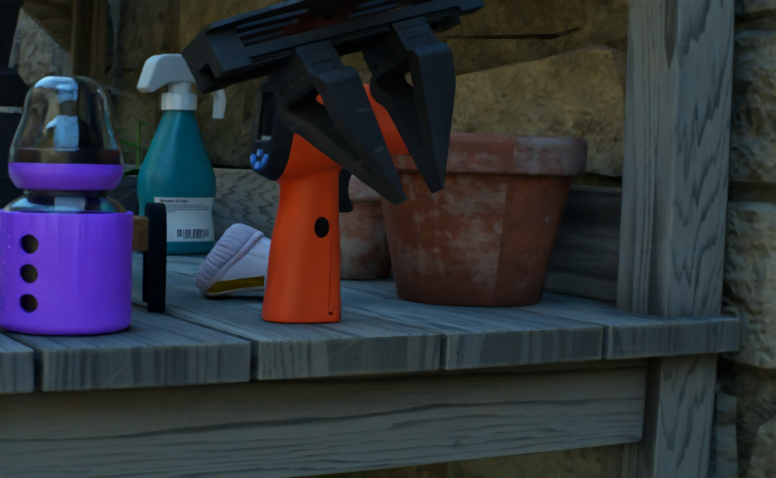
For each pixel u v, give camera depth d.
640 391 0.867
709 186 0.864
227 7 1.605
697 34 0.848
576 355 0.798
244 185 1.466
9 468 0.672
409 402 0.783
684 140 0.850
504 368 0.813
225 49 0.614
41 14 1.889
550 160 0.870
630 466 0.883
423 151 0.669
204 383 0.685
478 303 0.890
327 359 0.718
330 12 0.660
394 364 0.738
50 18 1.896
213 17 1.639
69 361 0.650
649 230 0.867
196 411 0.719
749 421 0.896
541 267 0.907
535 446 0.830
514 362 0.777
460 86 1.171
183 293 0.924
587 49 1.027
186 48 0.633
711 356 0.878
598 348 0.805
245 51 0.618
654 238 0.863
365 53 0.685
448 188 0.871
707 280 0.870
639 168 0.874
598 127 1.013
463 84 1.167
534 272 0.902
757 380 0.889
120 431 0.699
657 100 0.858
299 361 0.710
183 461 0.718
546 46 1.086
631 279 0.883
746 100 0.883
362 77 1.328
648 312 0.868
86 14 1.906
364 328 0.761
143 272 0.859
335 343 0.719
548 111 1.063
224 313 0.814
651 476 0.866
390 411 0.777
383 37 0.674
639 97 0.873
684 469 0.876
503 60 1.138
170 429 0.713
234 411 0.730
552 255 1.002
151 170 1.261
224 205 1.513
